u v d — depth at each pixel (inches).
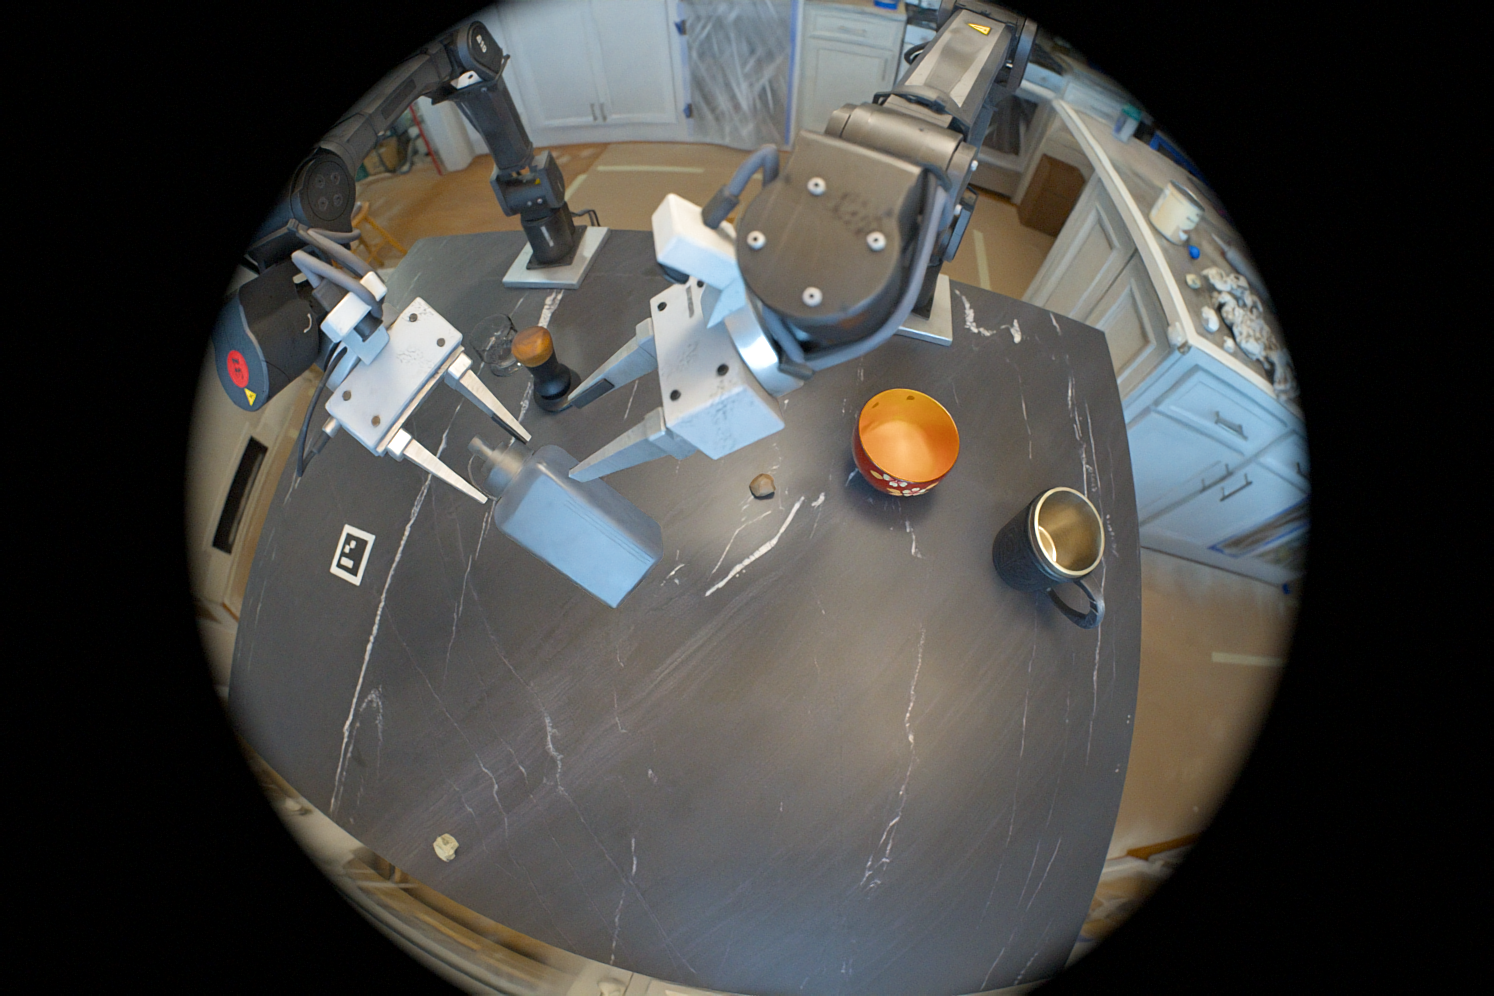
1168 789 40.83
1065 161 64.60
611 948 13.81
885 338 7.54
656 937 14.15
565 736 17.26
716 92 70.35
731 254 7.15
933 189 6.19
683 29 60.38
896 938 13.97
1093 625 15.60
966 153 6.69
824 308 6.02
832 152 5.45
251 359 5.95
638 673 18.25
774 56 60.77
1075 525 17.57
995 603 19.13
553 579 19.55
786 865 15.48
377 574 19.45
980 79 7.40
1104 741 16.61
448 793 16.02
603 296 25.13
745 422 9.33
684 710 17.76
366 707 17.10
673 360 9.37
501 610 19.04
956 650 18.47
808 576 19.64
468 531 20.28
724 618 19.05
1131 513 20.55
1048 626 18.69
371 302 7.19
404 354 9.65
